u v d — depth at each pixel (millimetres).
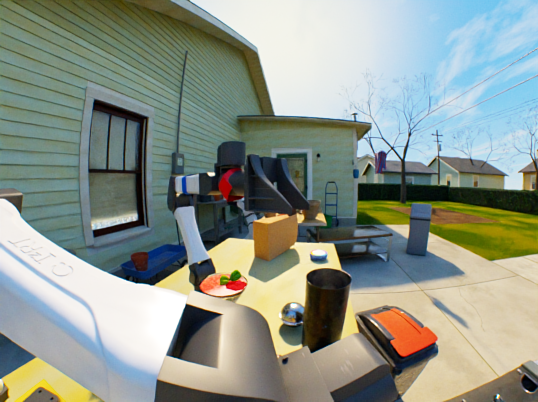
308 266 882
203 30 3001
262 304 581
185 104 2910
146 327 63
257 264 917
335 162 4995
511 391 133
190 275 555
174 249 2378
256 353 75
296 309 460
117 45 1409
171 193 592
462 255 2193
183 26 2417
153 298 84
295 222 1128
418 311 1278
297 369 99
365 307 1503
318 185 5157
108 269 1591
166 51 2208
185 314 93
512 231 2689
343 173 4977
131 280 1696
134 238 2024
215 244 3275
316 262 925
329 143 4991
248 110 6145
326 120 4711
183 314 93
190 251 567
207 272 558
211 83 3661
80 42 991
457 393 473
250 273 816
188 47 2690
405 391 561
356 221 5391
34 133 825
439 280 1688
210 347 71
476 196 7882
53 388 144
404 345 540
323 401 71
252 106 6544
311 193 5209
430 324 1077
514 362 450
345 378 82
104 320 54
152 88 2121
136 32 1597
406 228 4285
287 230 1067
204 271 552
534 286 932
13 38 468
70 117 1124
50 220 1016
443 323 1036
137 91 1886
